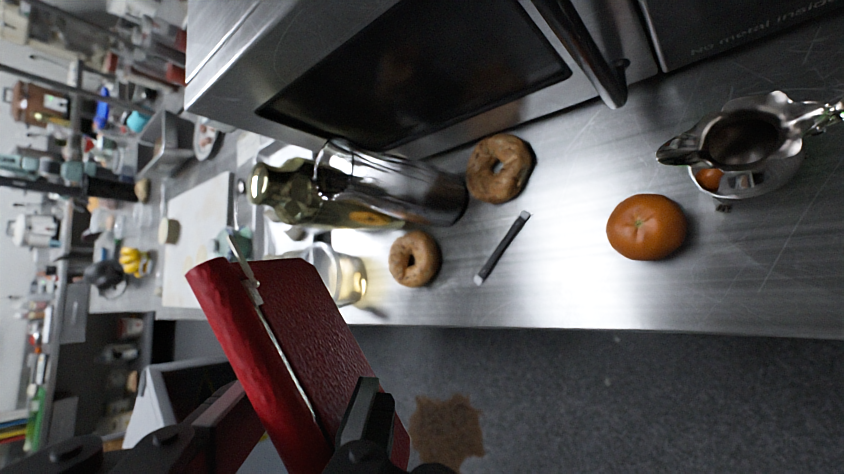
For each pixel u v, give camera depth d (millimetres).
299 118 448
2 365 3409
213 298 109
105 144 2263
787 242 307
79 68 3446
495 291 476
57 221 3403
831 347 890
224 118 408
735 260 326
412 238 539
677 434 1056
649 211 328
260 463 1591
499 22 311
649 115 378
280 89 357
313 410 118
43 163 1768
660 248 326
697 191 347
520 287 454
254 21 292
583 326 403
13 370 3451
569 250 419
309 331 141
